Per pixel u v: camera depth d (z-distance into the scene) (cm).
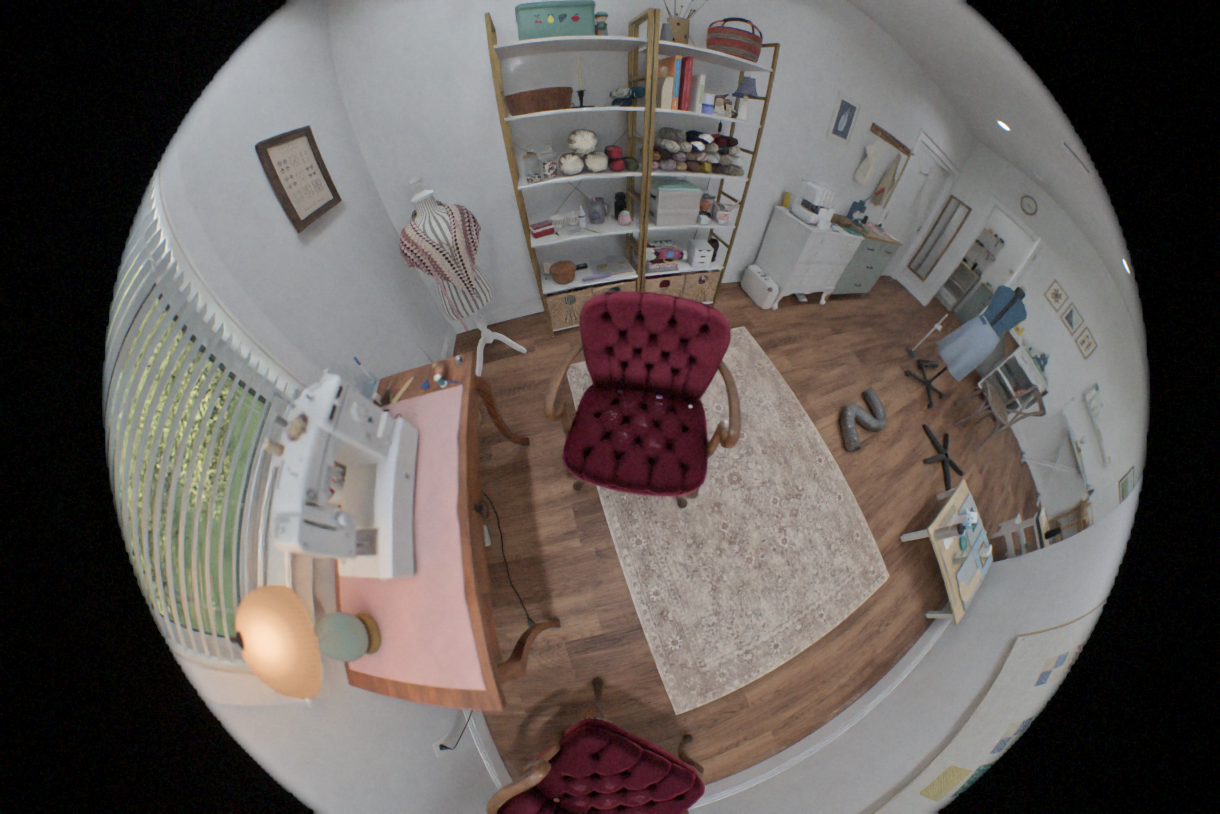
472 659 37.6
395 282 115.4
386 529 44.1
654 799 26.7
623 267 174.0
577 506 128.7
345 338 75.7
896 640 72.9
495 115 85.4
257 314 32.5
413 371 81.0
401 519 48.8
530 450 144.6
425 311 150.0
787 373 177.4
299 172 34.7
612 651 90.3
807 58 67.2
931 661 45.8
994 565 59.7
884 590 92.7
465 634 40.7
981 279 203.6
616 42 55.5
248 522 23.1
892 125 97.0
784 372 177.8
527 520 123.6
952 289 268.6
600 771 35.2
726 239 195.5
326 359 64.5
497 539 117.2
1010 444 131.3
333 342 68.7
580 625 96.9
